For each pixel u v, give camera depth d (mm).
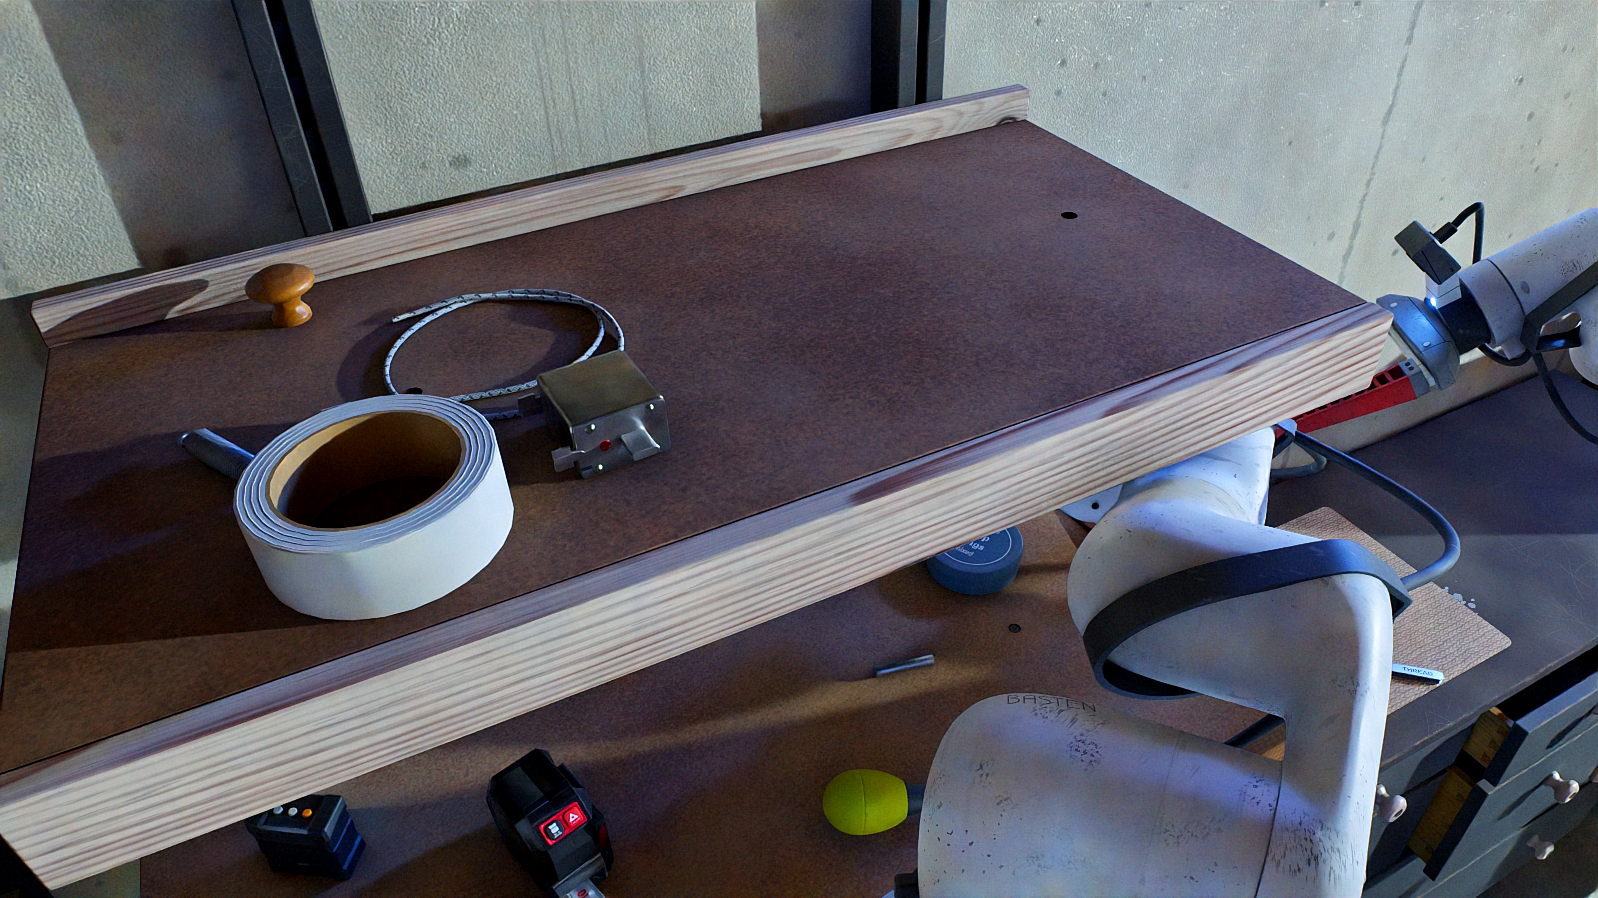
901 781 756
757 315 594
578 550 446
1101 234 662
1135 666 497
